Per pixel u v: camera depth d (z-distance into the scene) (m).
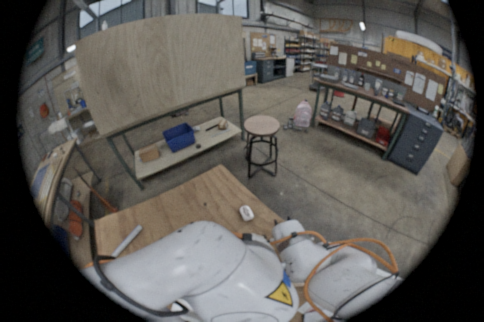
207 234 0.067
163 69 1.092
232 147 2.070
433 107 0.764
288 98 3.733
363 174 1.313
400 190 0.852
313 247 0.161
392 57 1.250
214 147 2.076
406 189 0.806
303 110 2.330
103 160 1.563
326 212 1.022
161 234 0.359
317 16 7.017
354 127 1.967
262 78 4.991
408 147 1.021
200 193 0.583
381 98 1.340
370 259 0.064
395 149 1.218
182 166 1.707
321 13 6.685
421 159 0.805
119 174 1.396
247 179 1.536
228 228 0.429
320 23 6.960
